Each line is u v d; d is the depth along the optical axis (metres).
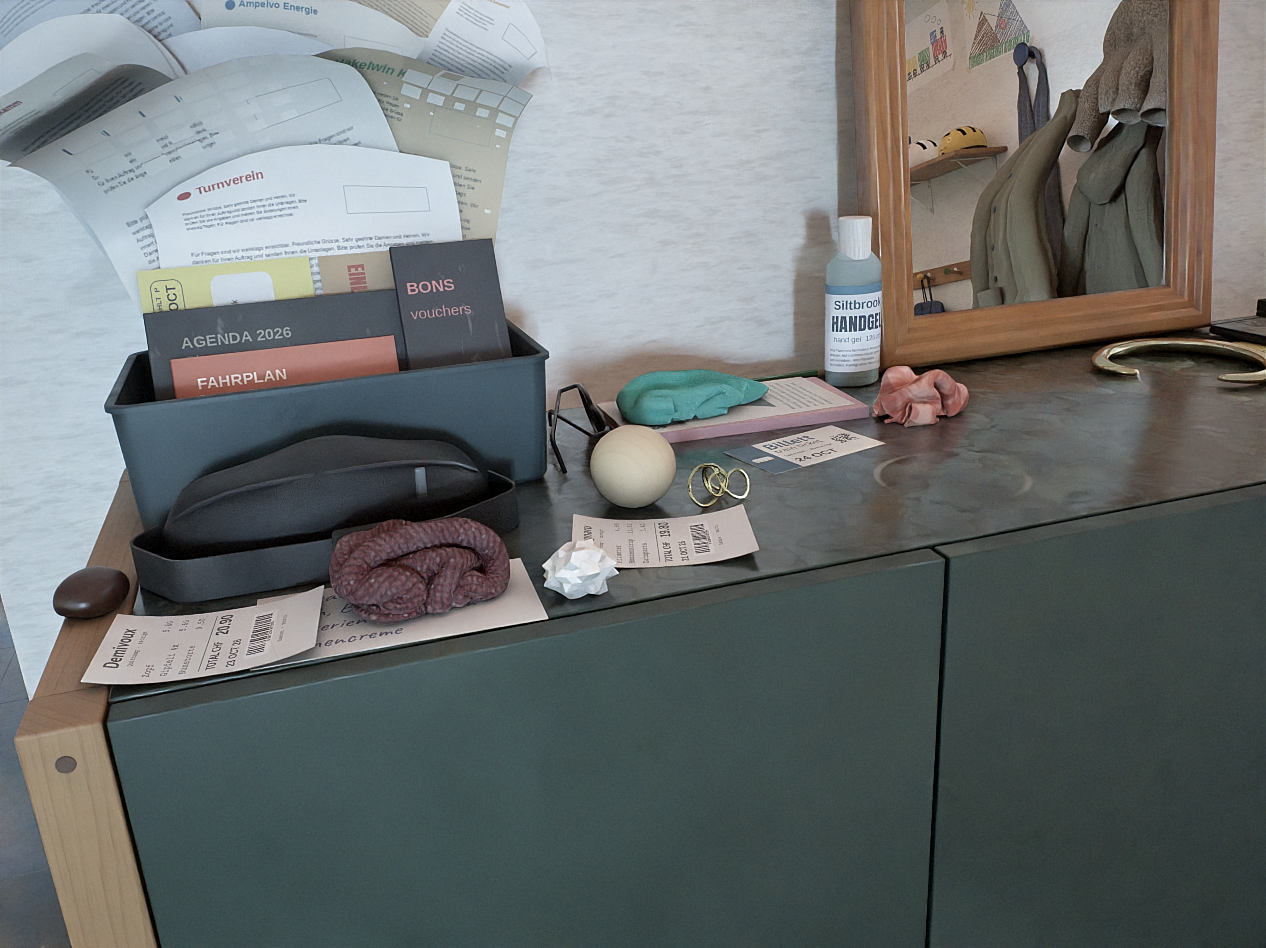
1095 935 0.740
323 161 0.746
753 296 1.039
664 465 0.675
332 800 0.527
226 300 0.744
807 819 0.627
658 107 0.955
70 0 0.679
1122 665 0.669
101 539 0.690
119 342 0.876
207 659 0.527
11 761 2.025
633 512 0.688
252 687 0.503
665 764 0.583
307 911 0.542
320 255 0.764
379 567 0.549
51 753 0.477
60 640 0.558
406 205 0.778
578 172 0.950
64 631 0.567
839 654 0.597
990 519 0.648
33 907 1.643
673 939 0.623
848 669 0.602
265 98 0.710
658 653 0.560
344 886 0.544
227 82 0.681
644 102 0.949
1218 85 1.130
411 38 0.768
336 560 0.562
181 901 0.519
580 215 0.962
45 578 0.914
